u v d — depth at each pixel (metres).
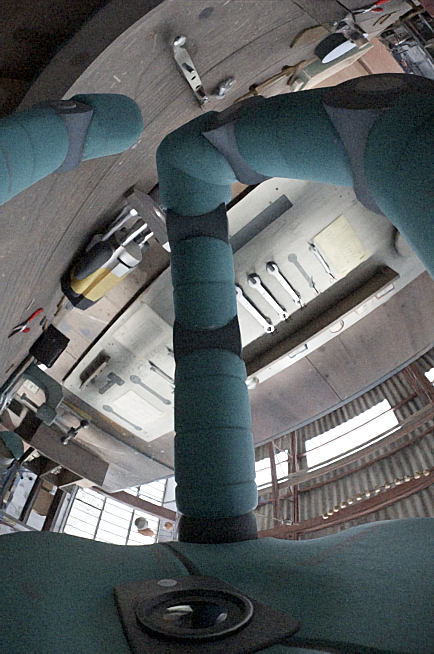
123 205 0.525
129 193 0.447
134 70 0.133
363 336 1.101
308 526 3.074
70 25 0.286
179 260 0.063
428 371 4.619
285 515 4.561
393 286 0.846
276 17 0.135
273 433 1.550
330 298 0.984
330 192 0.756
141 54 0.116
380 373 1.227
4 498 1.783
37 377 0.861
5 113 0.359
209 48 0.159
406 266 0.867
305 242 0.868
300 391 1.320
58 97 0.108
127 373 1.289
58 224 0.298
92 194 0.320
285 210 0.810
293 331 1.084
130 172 0.374
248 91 0.393
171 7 0.074
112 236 0.520
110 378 1.322
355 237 0.832
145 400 1.401
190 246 0.061
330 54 0.287
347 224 0.809
